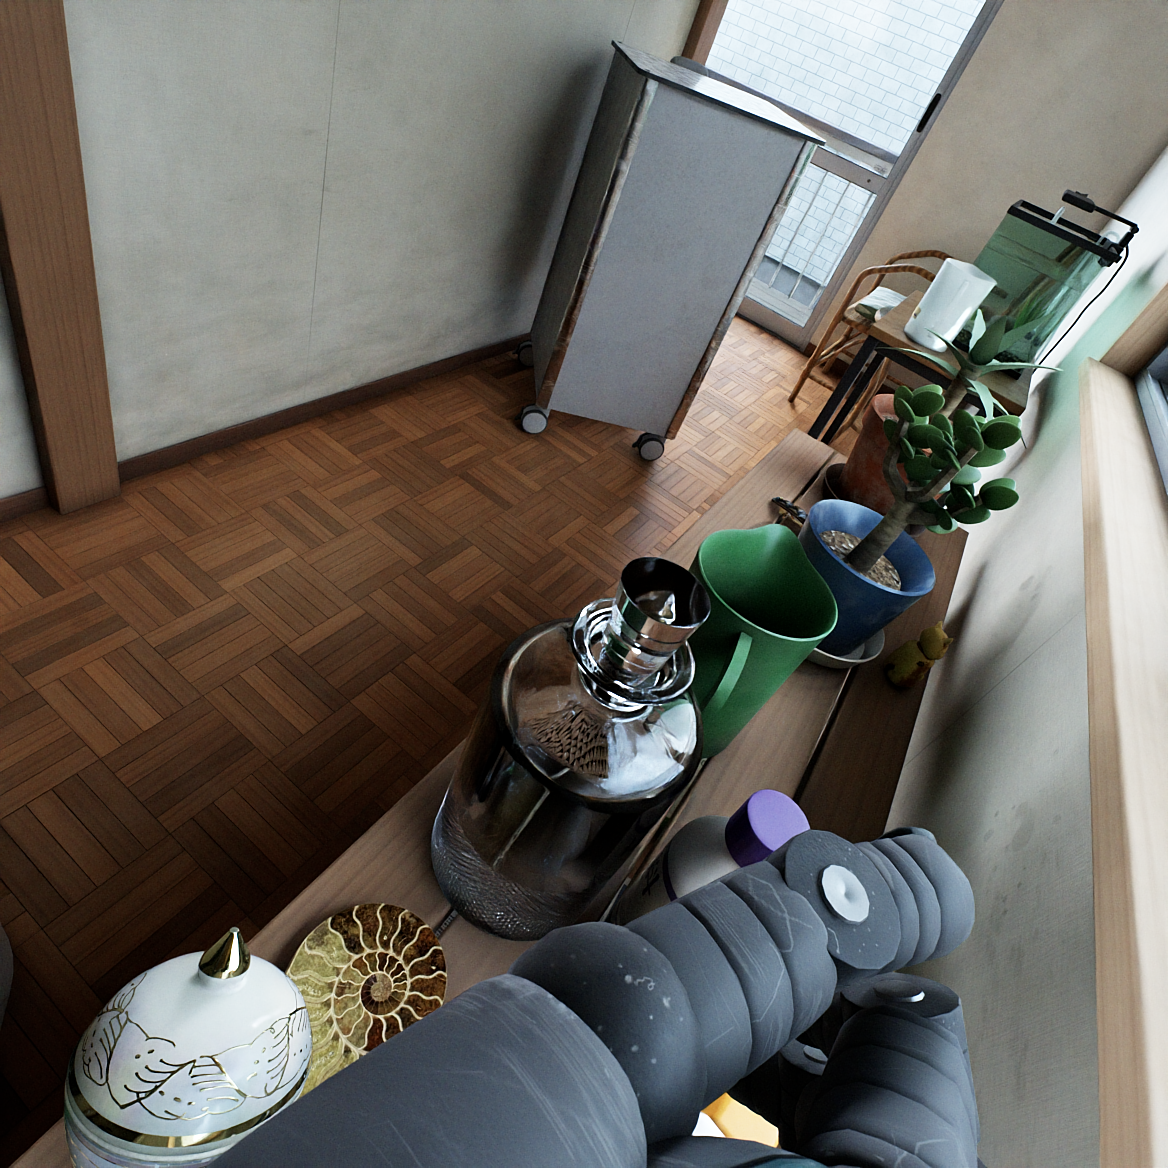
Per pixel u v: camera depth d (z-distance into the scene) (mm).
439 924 399
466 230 1720
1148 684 399
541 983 66
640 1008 65
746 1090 128
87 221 981
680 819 492
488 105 1533
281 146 1194
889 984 99
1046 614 620
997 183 2509
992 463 529
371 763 1067
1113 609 455
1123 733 355
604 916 800
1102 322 1278
